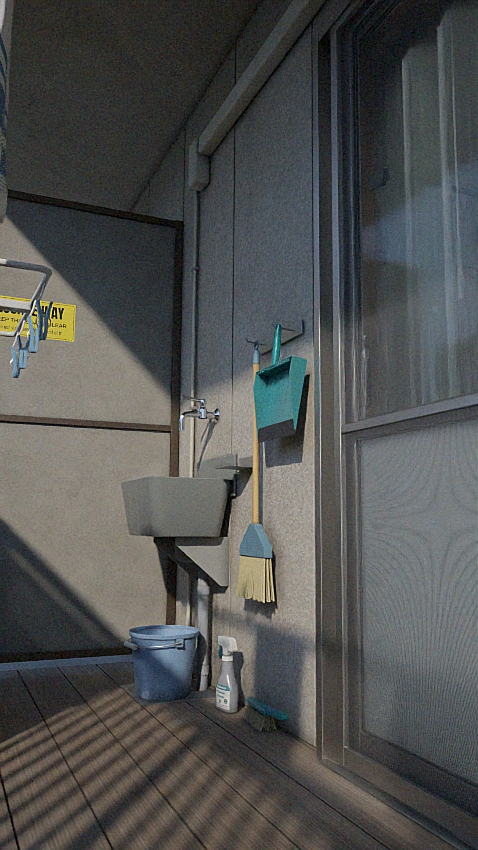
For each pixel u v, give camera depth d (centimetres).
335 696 176.8
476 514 135.9
